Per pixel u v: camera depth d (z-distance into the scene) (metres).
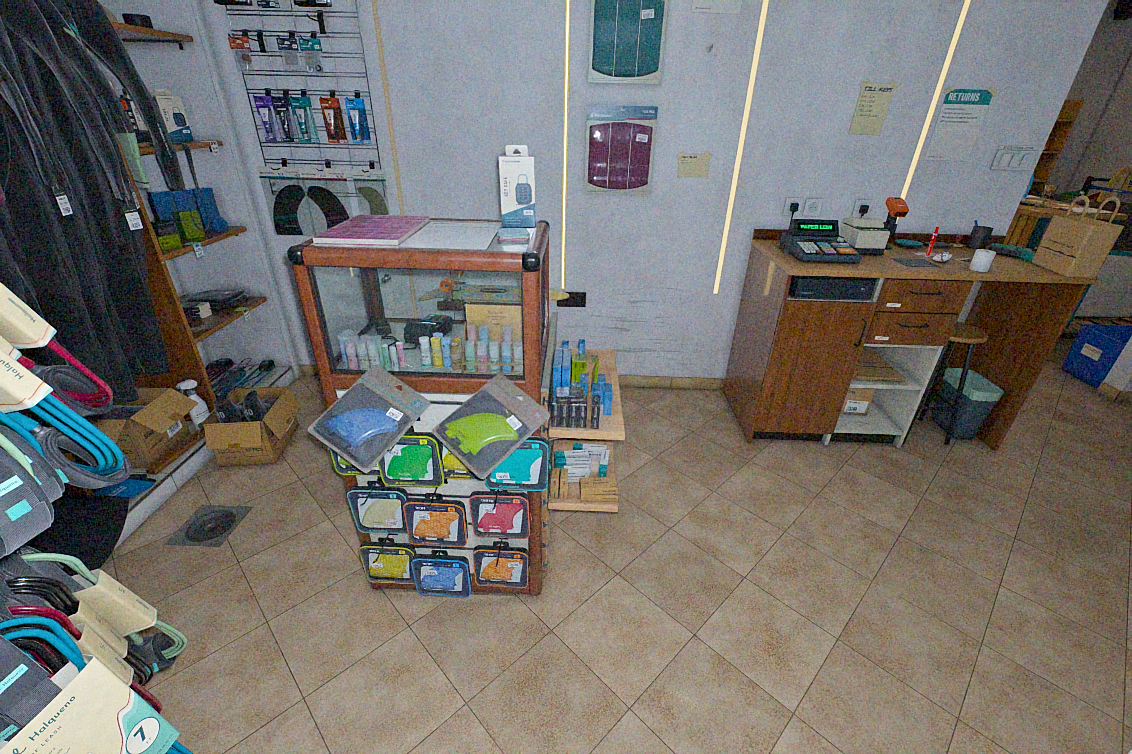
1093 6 2.106
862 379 2.433
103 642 0.779
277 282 2.809
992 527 2.070
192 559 1.842
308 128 2.345
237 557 1.854
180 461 2.197
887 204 2.391
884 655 1.570
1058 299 2.228
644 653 1.560
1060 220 2.135
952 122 2.327
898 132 2.355
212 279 2.755
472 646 1.568
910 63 2.223
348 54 2.272
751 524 2.057
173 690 1.433
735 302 2.784
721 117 2.348
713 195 2.516
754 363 2.507
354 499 1.454
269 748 1.310
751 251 2.604
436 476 1.366
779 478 2.319
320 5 2.105
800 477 2.329
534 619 1.655
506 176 1.355
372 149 2.461
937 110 2.307
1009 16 2.131
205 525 2.010
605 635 1.610
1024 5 2.112
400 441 1.303
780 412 2.449
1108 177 6.006
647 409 2.828
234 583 1.754
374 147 2.456
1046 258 2.191
